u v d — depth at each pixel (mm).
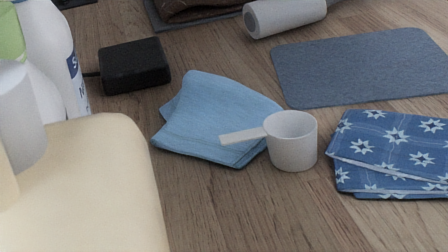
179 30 907
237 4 914
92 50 913
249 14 805
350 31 777
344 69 688
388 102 614
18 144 243
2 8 391
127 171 235
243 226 499
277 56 754
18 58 396
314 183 527
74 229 207
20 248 204
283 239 476
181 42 865
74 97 545
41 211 220
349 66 692
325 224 480
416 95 611
